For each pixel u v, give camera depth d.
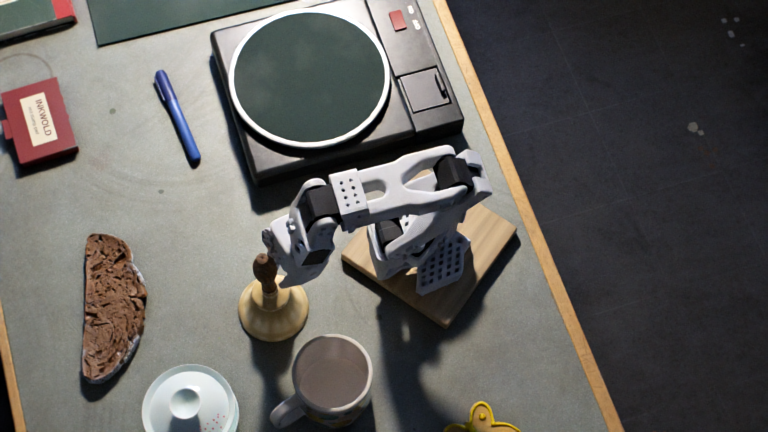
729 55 2.527
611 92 2.477
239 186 1.335
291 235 1.099
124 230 1.307
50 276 1.280
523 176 2.384
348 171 1.064
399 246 1.142
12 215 1.310
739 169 2.407
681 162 2.410
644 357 2.225
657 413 2.179
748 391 2.203
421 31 1.386
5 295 1.269
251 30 1.366
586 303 2.269
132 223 1.311
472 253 1.290
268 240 1.125
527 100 2.462
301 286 1.285
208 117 1.372
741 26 2.561
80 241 1.299
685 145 2.428
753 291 2.291
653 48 2.529
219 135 1.362
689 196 2.377
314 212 1.048
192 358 1.245
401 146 1.346
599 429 1.226
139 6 1.431
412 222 1.134
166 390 1.178
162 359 1.244
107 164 1.341
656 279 2.296
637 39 2.537
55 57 1.401
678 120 2.453
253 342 1.255
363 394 1.144
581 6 2.570
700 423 2.173
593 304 2.269
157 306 1.269
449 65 1.414
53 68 1.394
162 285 1.280
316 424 1.204
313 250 1.066
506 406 1.234
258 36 1.362
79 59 1.401
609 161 2.406
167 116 1.371
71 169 1.337
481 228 1.304
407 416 1.226
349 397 1.224
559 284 1.295
